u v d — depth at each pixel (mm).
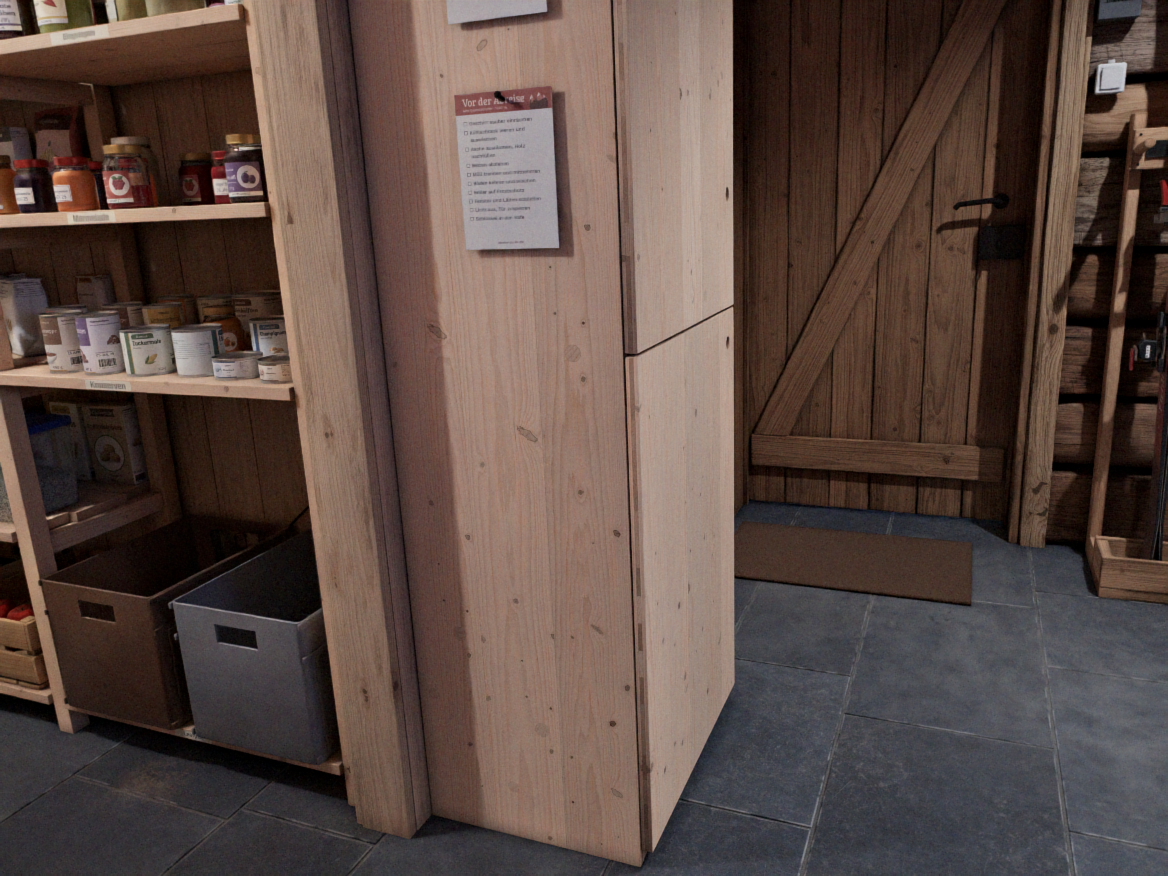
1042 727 1816
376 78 1301
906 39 2638
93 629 1786
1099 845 1491
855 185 2792
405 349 1401
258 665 1633
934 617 2293
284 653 1599
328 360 1376
